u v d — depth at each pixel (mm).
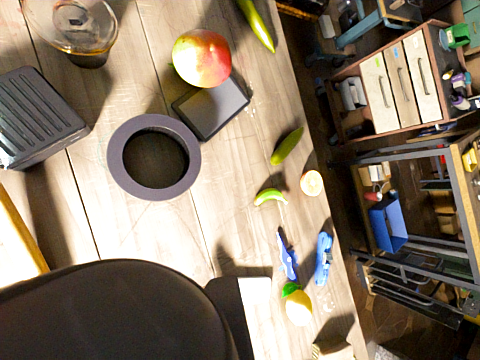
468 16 1874
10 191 296
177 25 445
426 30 1080
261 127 528
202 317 71
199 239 422
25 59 318
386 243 1564
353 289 1786
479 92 2311
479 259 1090
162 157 403
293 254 537
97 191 346
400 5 1168
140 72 398
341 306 606
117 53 382
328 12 1647
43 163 317
